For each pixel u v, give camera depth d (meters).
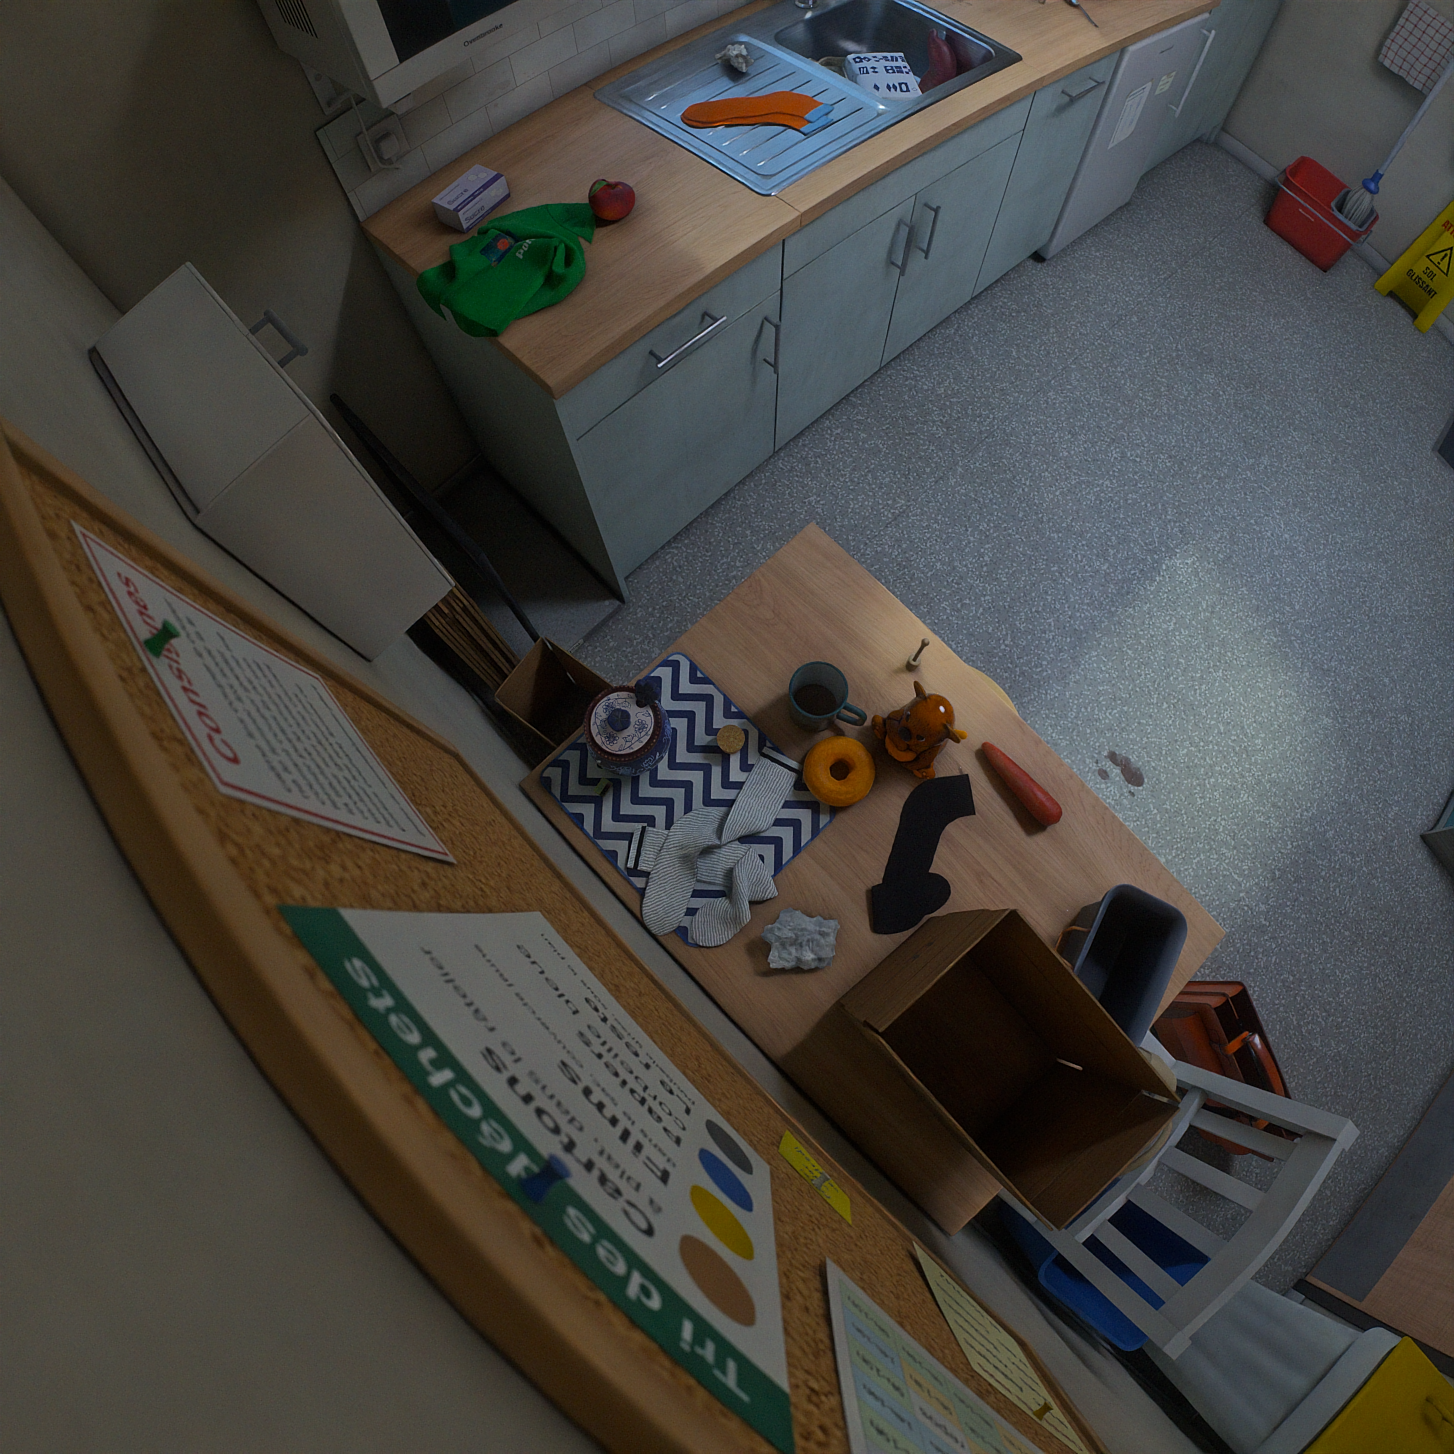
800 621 1.258
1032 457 2.143
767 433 1.909
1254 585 2.040
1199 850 1.881
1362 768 1.910
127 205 0.938
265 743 0.304
